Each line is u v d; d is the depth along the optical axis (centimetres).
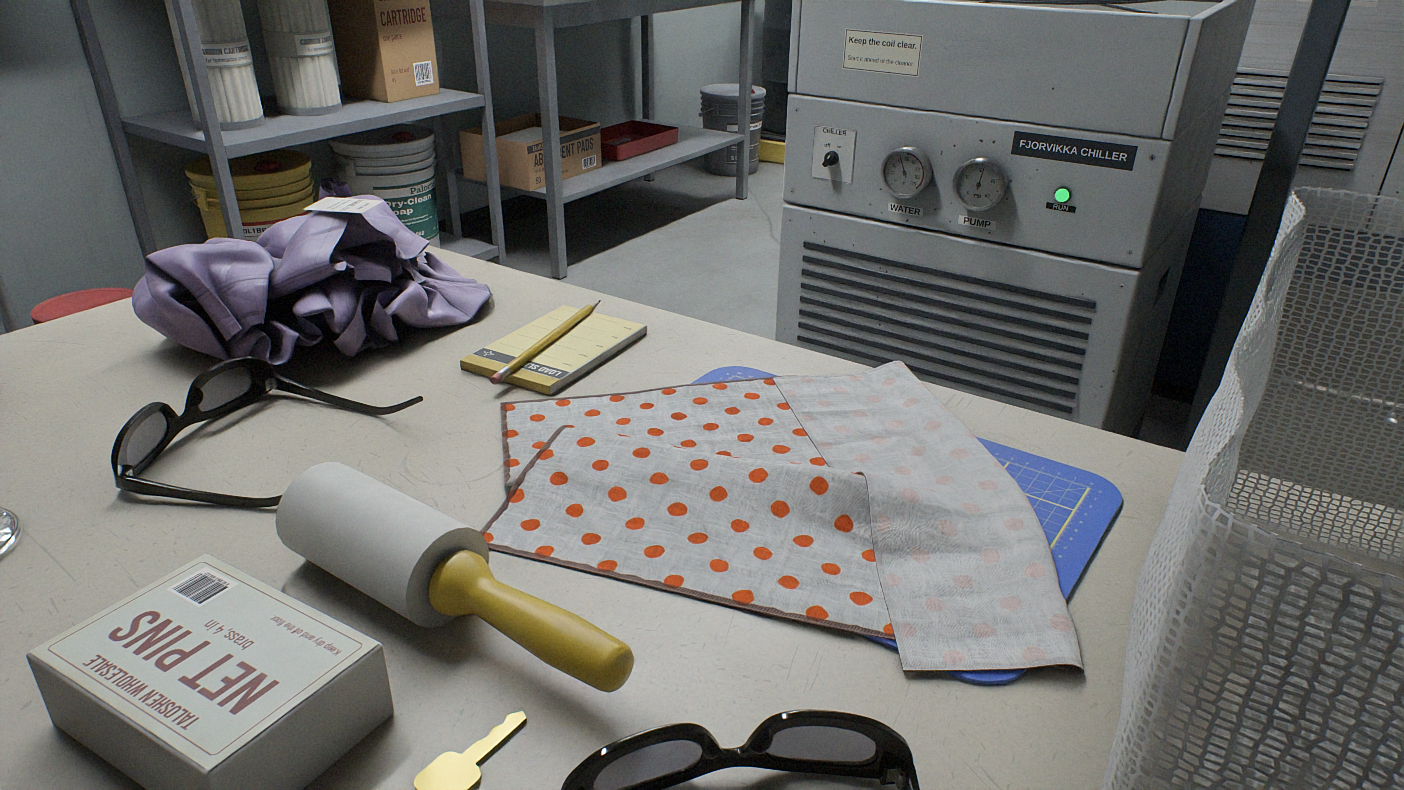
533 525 55.2
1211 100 178.3
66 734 41.8
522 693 44.0
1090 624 48.9
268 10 251.7
